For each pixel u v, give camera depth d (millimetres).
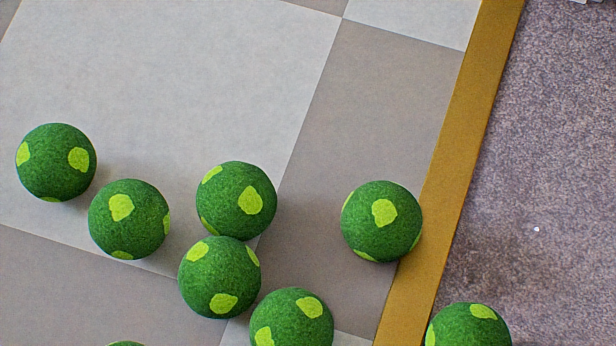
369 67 1147
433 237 1068
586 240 1070
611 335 1033
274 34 1163
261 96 1134
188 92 1136
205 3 1179
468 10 1174
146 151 1109
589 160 1104
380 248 1014
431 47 1157
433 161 1100
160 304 1045
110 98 1133
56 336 1033
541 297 1047
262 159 1105
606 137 1114
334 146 1111
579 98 1132
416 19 1170
